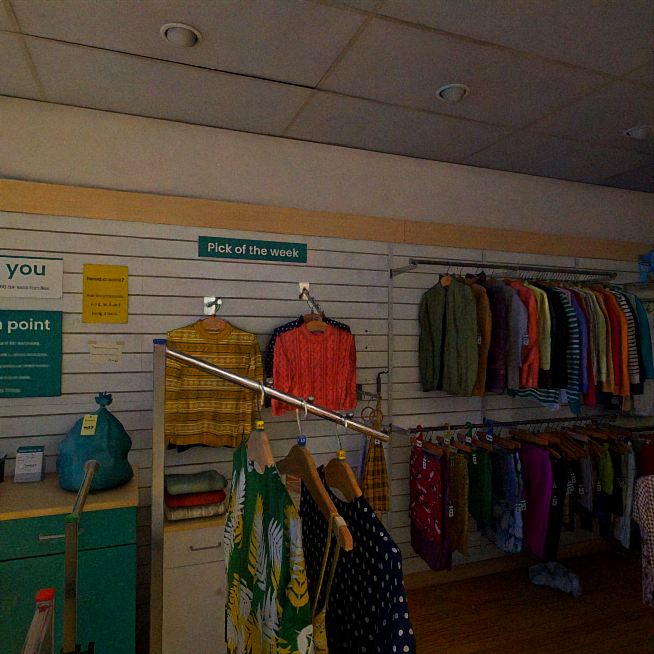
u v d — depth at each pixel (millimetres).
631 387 3092
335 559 774
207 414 2512
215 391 2527
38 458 2316
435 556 2795
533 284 3061
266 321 2843
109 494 2122
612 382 2960
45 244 2455
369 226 3066
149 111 2577
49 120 2483
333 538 939
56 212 2463
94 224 2533
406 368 3160
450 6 1732
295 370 2661
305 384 2677
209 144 2759
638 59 2054
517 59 2061
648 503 1979
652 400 3353
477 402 3348
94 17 1810
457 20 1809
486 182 3417
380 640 734
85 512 2010
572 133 2814
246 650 857
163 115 2624
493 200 3436
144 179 2637
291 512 686
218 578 2331
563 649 2565
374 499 2773
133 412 2588
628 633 2707
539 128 2749
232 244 2775
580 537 3655
